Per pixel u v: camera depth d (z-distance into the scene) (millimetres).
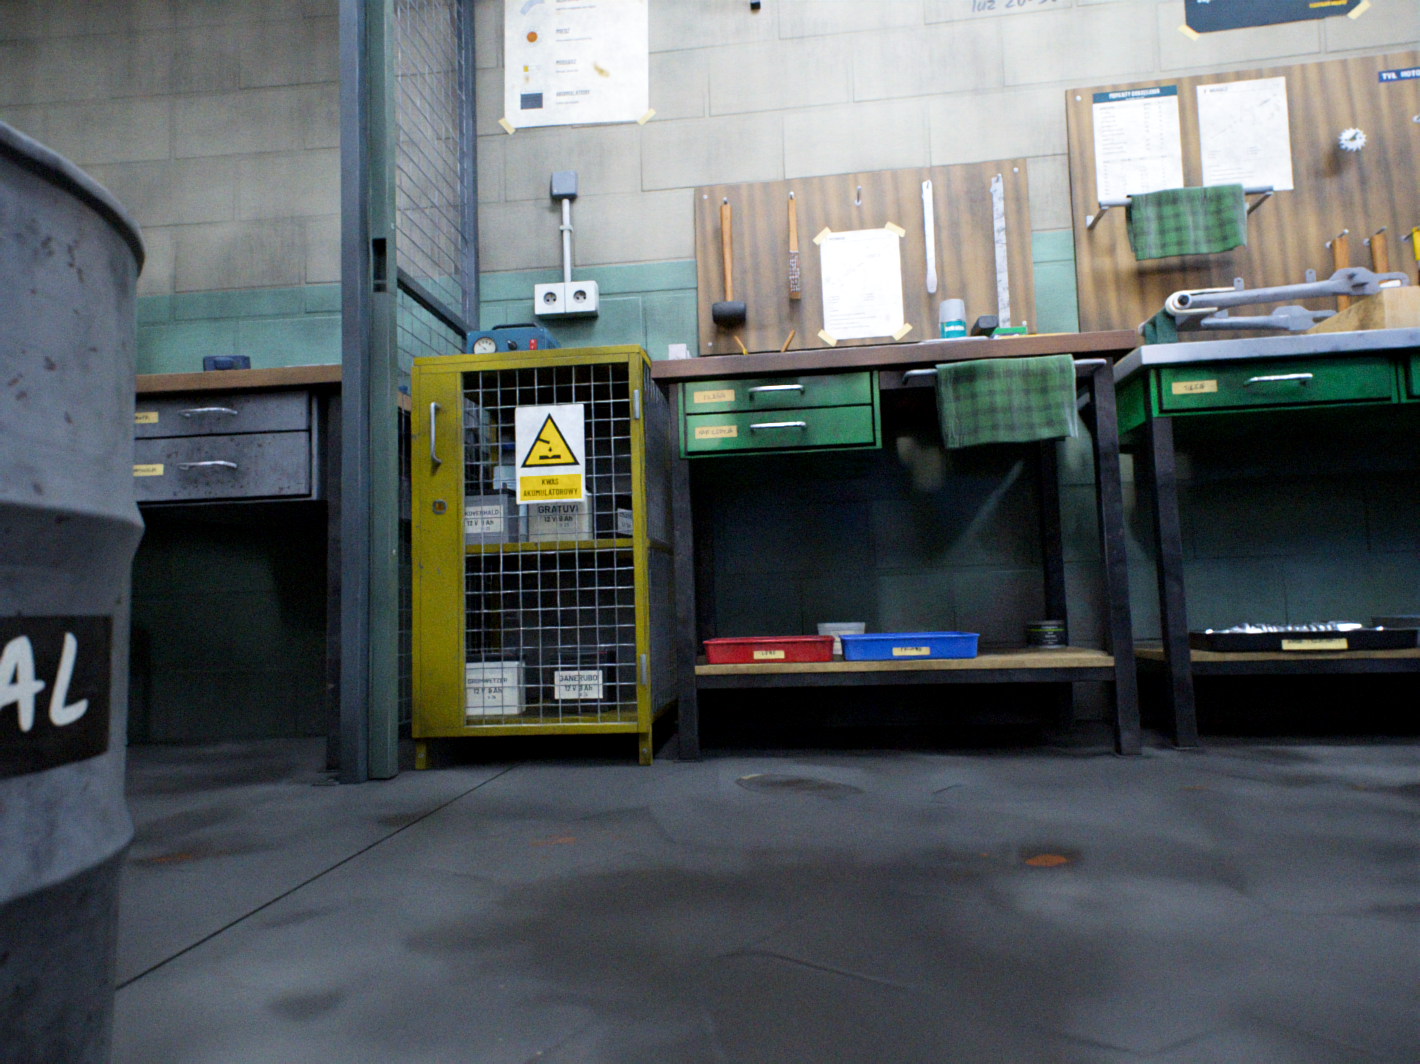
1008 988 755
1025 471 2377
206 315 2670
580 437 1929
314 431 2005
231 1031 729
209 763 2129
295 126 2691
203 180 2707
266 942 924
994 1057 644
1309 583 2279
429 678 1915
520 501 1932
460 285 2480
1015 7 2485
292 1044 701
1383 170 2328
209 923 991
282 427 2001
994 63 2479
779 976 790
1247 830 1238
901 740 2106
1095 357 1885
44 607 478
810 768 1780
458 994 778
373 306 1899
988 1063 636
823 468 2164
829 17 2540
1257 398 1918
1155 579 2319
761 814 1400
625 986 780
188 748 2405
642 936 897
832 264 2460
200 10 2755
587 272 2554
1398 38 2369
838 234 2466
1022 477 2376
